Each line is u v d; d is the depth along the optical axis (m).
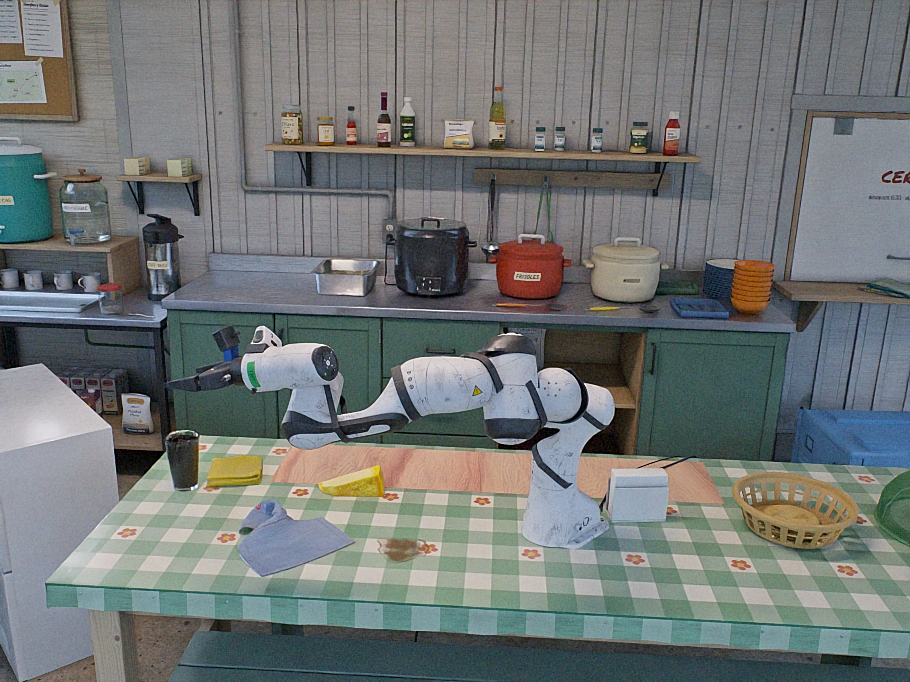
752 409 3.521
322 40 3.784
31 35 3.828
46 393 2.828
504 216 3.961
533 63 3.758
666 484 2.087
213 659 2.036
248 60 3.828
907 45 3.638
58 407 2.711
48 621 2.585
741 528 2.085
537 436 4.068
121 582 1.801
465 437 3.633
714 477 2.358
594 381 3.855
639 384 3.540
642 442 3.586
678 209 3.904
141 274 4.148
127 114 3.928
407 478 2.306
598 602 1.771
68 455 2.503
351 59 3.800
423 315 3.469
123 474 3.943
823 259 3.924
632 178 3.845
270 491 2.216
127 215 4.066
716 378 3.492
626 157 3.608
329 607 1.770
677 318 3.419
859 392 4.103
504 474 2.344
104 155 3.993
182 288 3.715
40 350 4.300
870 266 3.920
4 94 3.912
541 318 3.442
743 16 3.651
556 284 3.662
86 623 2.667
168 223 3.864
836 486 2.321
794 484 2.188
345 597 1.768
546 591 1.805
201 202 4.029
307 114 3.875
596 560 1.928
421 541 1.991
